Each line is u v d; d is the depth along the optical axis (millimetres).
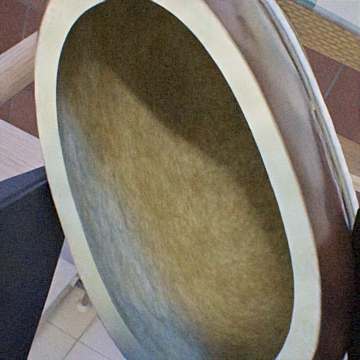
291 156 77
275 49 88
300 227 76
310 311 78
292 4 576
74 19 80
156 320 108
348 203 115
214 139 163
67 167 87
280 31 112
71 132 96
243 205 162
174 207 147
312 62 1064
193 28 76
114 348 1417
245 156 162
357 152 444
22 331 86
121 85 130
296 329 79
